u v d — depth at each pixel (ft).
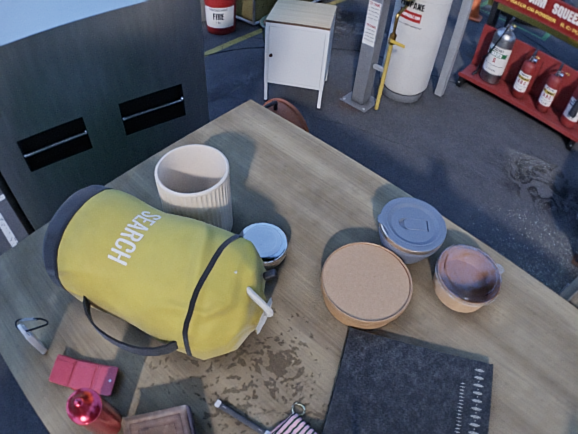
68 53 3.855
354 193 3.405
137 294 2.094
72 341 2.437
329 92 9.716
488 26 9.659
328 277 2.664
